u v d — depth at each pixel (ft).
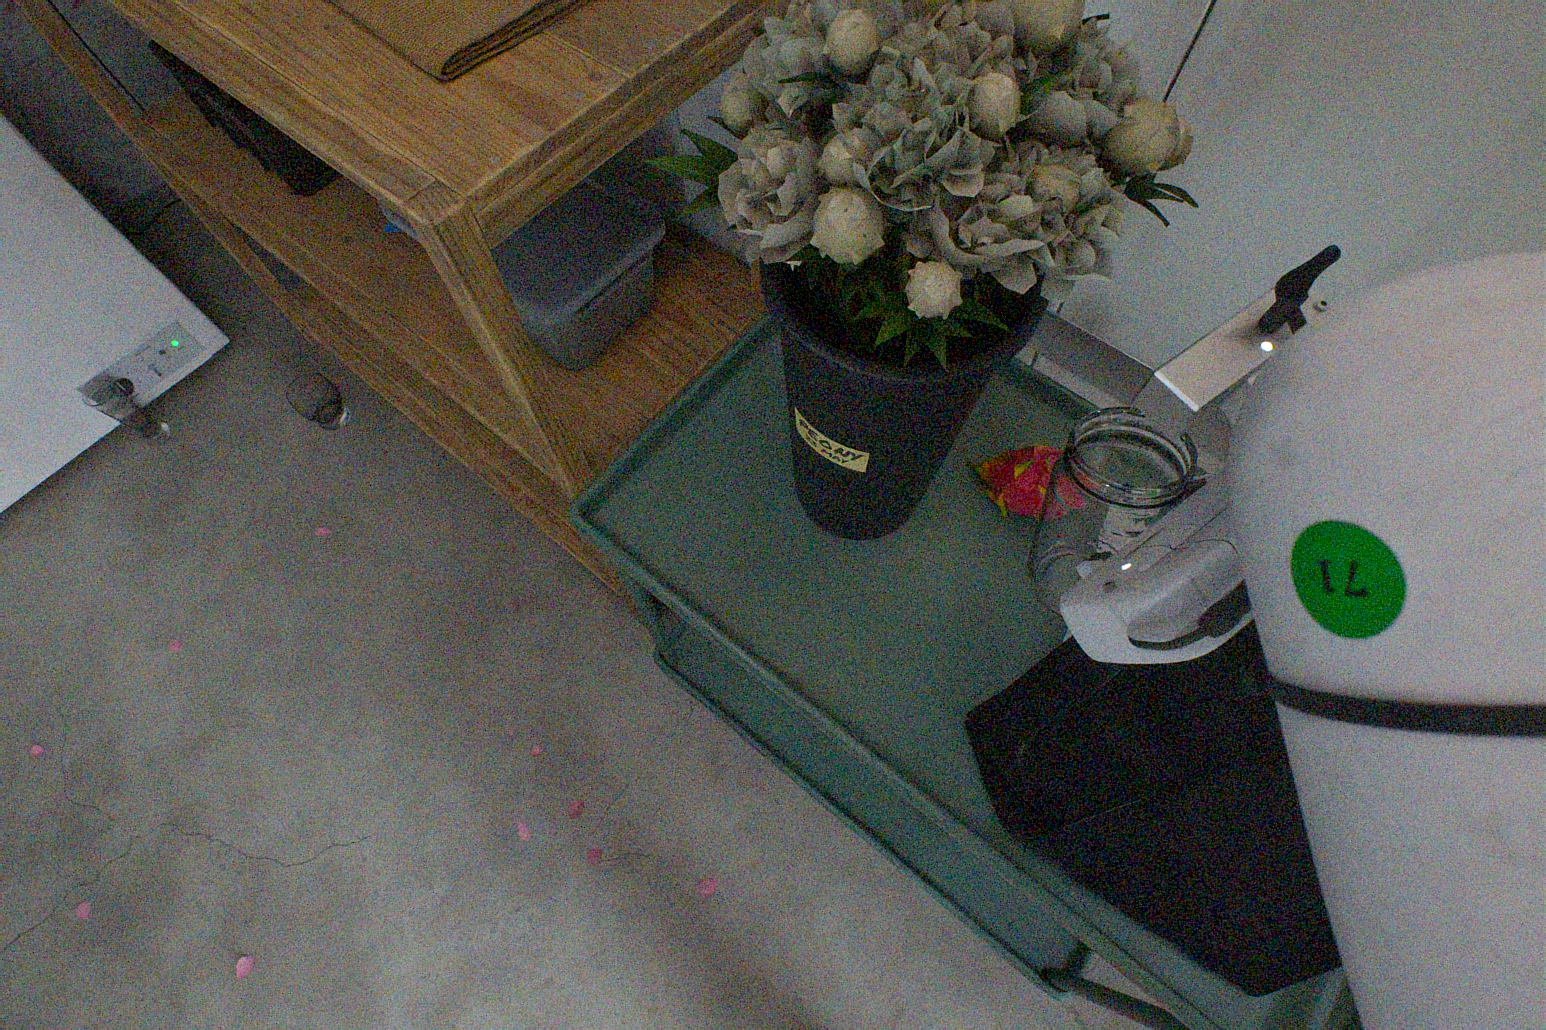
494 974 4.151
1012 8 1.148
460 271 2.017
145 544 5.336
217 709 4.812
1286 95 1.758
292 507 5.461
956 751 2.218
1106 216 1.191
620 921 4.266
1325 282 2.011
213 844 4.454
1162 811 2.089
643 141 3.625
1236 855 2.061
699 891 4.329
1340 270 1.963
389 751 4.691
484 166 1.952
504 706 4.814
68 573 5.240
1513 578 0.343
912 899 4.306
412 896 4.327
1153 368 2.611
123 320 5.258
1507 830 0.351
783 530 2.541
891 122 1.108
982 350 1.971
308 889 4.344
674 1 2.274
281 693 4.856
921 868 3.779
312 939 4.230
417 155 1.974
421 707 4.813
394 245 3.866
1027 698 2.246
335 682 4.887
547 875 4.375
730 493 2.604
